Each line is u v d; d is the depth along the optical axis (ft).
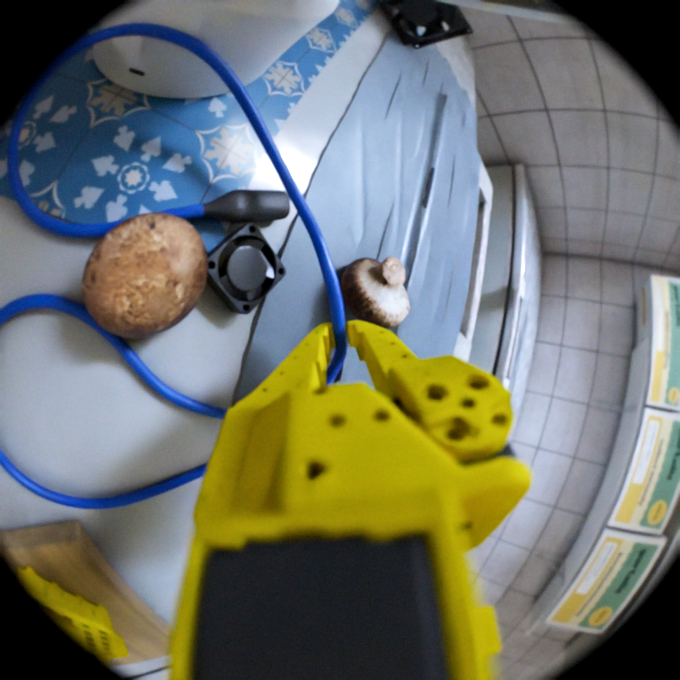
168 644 0.255
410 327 0.720
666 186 1.073
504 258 2.297
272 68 0.341
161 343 0.339
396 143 0.621
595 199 2.129
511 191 2.336
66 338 0.236
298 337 0.504
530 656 1.513
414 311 0.724
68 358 0.240
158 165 0.278
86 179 0.209
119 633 0.180
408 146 0.660
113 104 0.190
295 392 0.193
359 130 0.521
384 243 0.635
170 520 0.358
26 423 0.187
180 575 0.362
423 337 0.780
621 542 1.332
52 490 0.206
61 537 0.175
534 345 3.743
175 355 0.356
